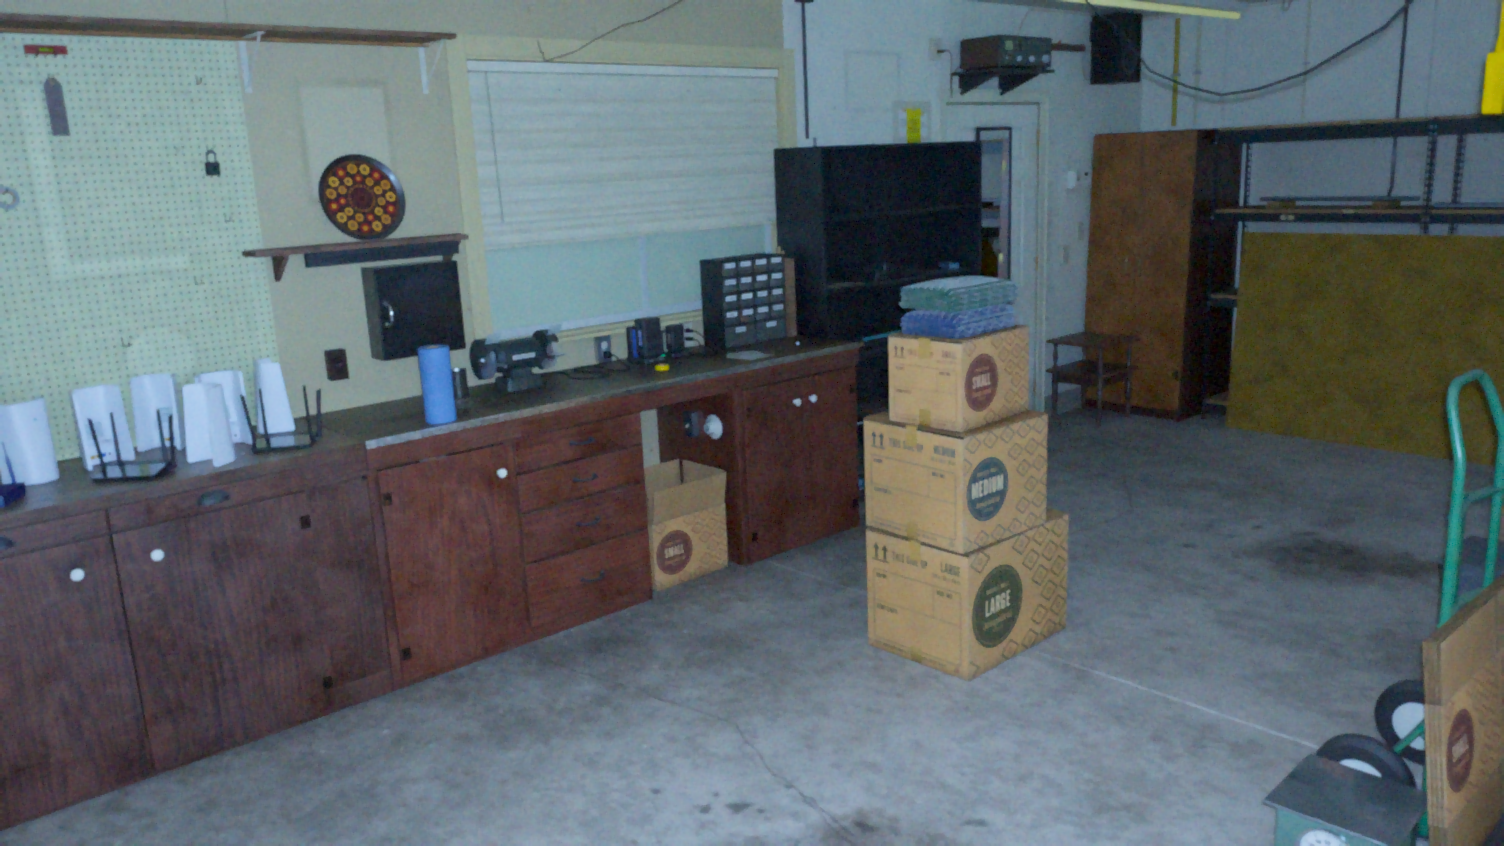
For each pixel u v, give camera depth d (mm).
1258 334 6884
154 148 3711
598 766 3403
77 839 3140
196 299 3863
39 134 3492
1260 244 6824
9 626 3122
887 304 6266
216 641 3505
